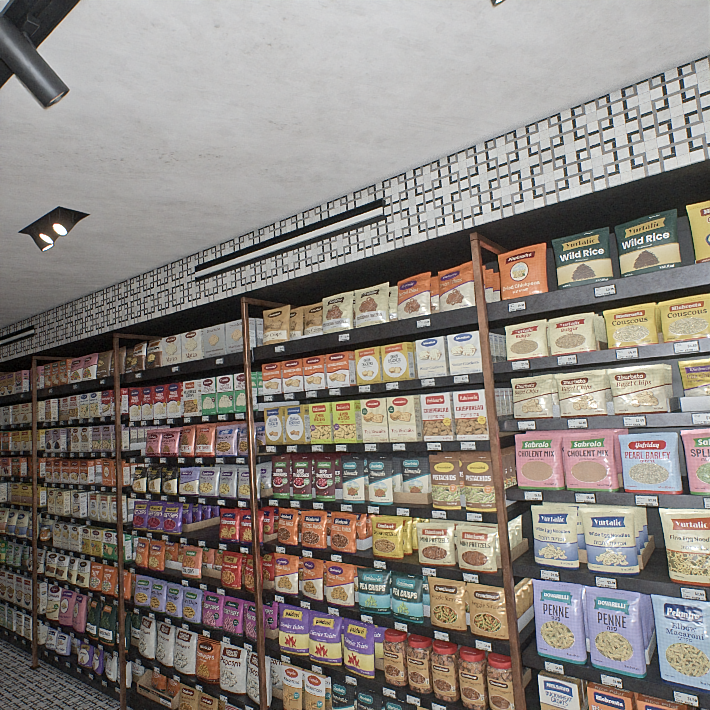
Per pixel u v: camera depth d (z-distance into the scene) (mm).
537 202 1723
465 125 1732
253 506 2642
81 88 1407
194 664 3033
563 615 1796
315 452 2714
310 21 1224
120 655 3328
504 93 1567
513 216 1887
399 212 2054
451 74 1459
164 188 2040
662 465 1633
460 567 2029
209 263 2808
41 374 4428
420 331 2161
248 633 2722
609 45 1383
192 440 3101
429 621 2135
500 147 1810
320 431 2487
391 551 2228
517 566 1881
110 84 1399
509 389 2230
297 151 1826
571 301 1802
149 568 3323
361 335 2346
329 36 1278
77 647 4003
